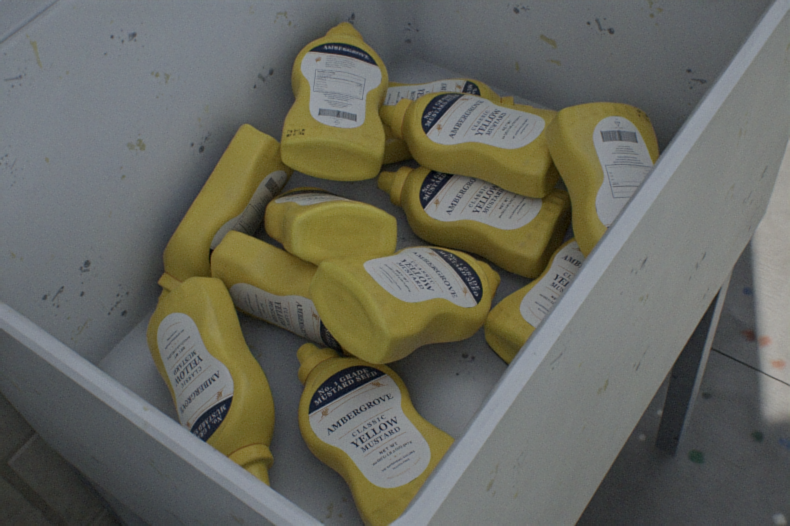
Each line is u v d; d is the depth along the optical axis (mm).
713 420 1326
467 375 805
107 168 768
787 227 1522
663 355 733
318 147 821
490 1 940
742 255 1498
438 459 701
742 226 796
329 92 853
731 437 1307
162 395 830
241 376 732
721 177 625
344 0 942
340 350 798
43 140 702
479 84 956
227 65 837
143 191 815
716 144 567
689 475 1280
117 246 817
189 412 756
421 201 867
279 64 898
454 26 999
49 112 696
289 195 862
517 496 517
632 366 642
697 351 1088
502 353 796
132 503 725
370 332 688
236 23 824
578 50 913
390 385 754
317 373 757
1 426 935
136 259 844
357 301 691
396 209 935
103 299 830
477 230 842
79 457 725
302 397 754
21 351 509
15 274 734
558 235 862
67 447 727
